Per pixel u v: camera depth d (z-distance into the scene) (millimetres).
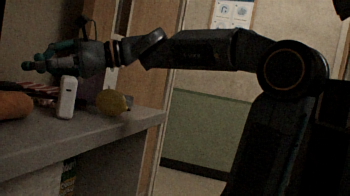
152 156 2482
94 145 685
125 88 1779
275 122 635
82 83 1025
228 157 3807
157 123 1077
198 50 733
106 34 1493
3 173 448
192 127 3879
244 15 3707
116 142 1180
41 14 1337
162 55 793
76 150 620
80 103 903
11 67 1237
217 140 3826
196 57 744
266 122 644
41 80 1415
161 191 3180
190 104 3876
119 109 861
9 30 1194
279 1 3648
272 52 630
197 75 3850
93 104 996
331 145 730
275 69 623
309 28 3595
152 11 1920
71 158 1083
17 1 1204
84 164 1207
